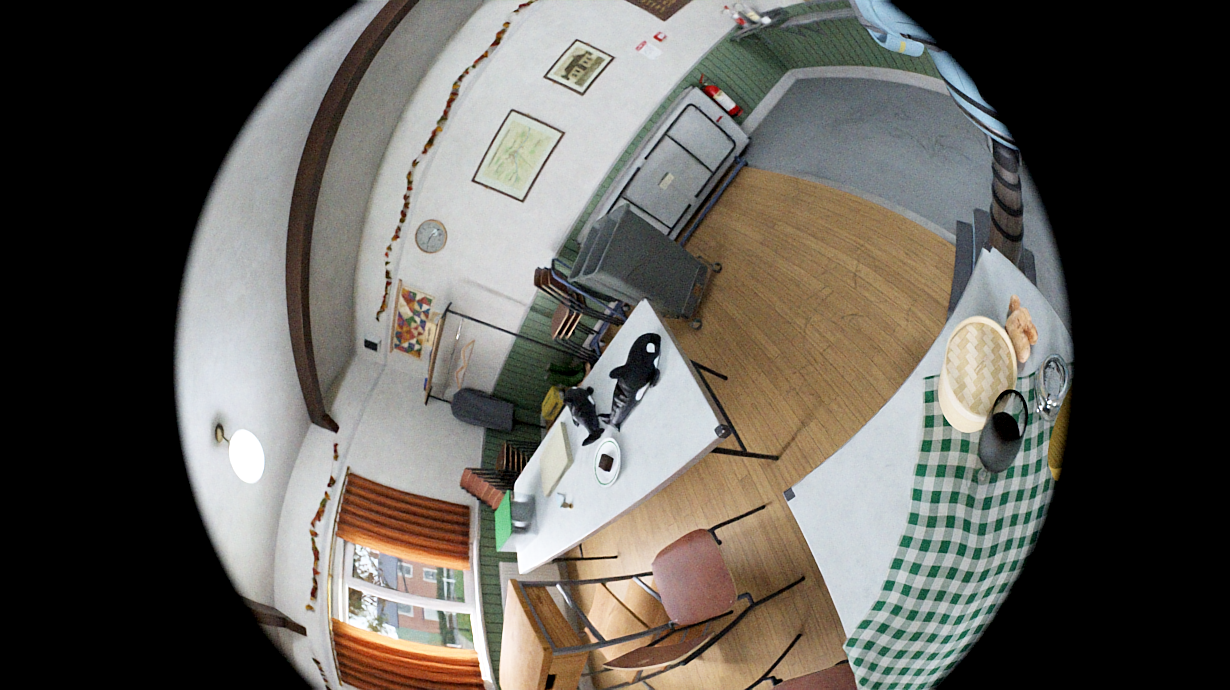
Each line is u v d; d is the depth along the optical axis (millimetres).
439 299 2496
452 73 1110
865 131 940
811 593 754
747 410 1445
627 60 1415
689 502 1549
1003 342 116
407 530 1684
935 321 662
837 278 1152
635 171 1976
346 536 1197
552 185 2111
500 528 1522
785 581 886
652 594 1181
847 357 1036
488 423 3036
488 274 2495
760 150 1851
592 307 3023
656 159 1962
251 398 593
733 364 1624
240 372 463
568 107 1660
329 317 1683
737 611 983
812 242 1320
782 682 359
